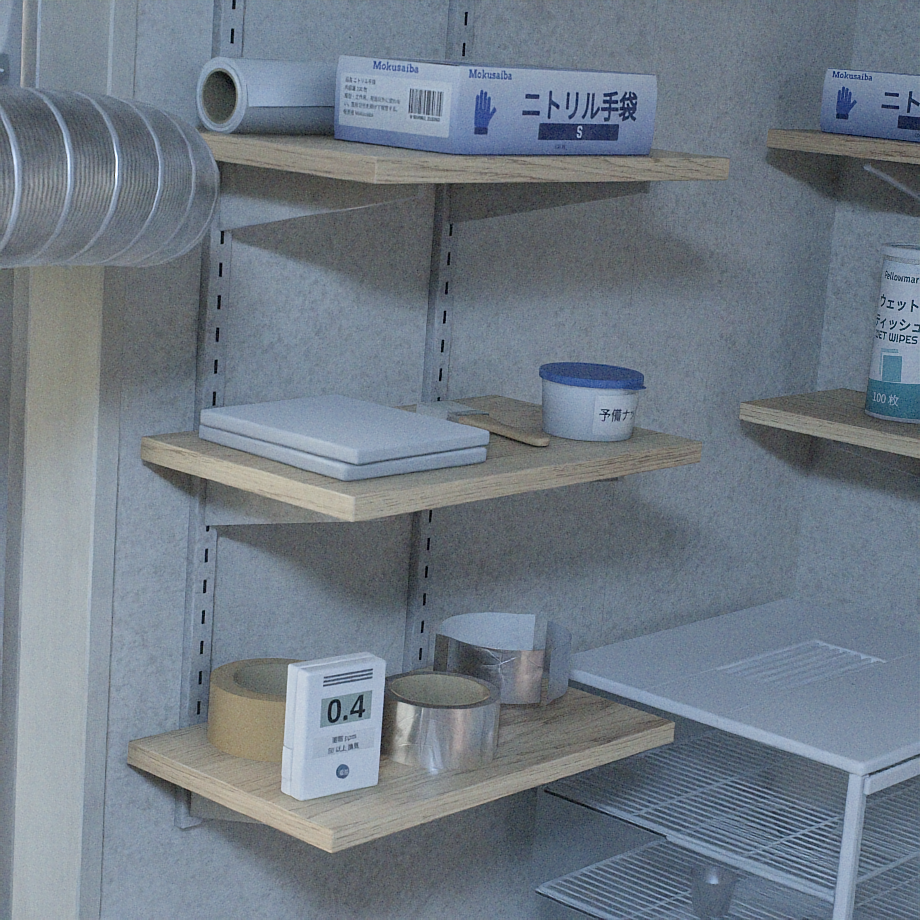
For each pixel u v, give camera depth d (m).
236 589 1.724
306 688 1.534
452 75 1.471
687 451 1.733
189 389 1.646
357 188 1.518
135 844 1.695
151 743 1.650
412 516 1.864
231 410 1.602
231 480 1.538
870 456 2.136
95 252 1.207
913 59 2.187
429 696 1.718
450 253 1.819
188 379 1.643
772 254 2.196
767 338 2.219
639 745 1.763
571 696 1.842
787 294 2.230
